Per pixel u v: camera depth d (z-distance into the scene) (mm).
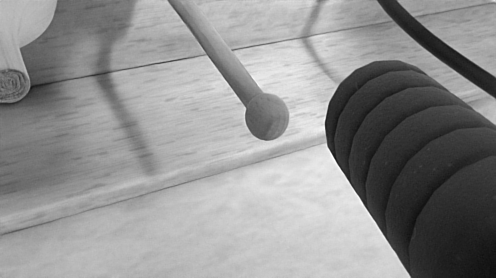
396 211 59
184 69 289
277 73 301
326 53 321
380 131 67
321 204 262
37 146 240
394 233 60
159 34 276
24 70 163
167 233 236
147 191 244
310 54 317
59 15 244
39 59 253
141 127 258
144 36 272
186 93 278
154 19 269
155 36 275
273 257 238
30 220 221
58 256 220
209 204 250
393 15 259
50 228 228
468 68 240
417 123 63
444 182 54
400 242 58
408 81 72
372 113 70
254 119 169
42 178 230
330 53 322
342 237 252
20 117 248
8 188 223
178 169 246
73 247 224
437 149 58
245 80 179
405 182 59
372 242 253
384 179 62
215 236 240
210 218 245
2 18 171
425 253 53
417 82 72
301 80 301
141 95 271
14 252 218
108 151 245
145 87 275
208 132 264
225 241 239
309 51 319
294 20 313
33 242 222
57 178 231
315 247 246
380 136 67
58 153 239
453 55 243
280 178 268
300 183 268
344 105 78
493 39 365
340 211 262
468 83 328
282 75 301
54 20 245
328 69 312
